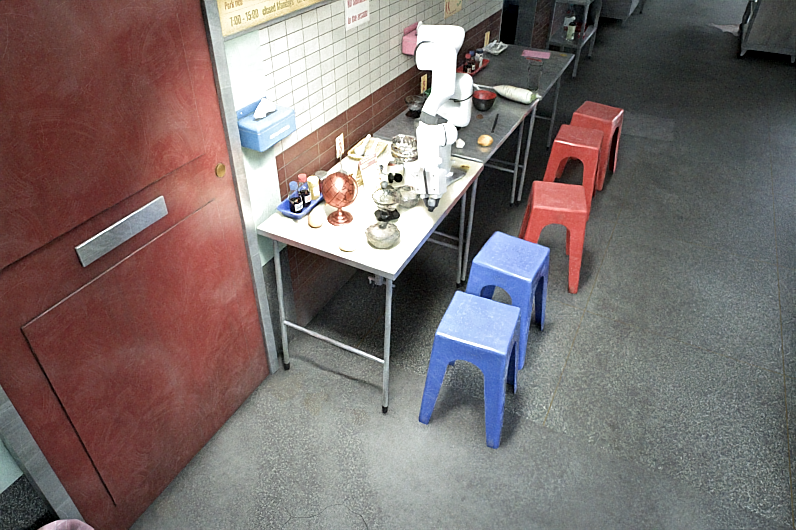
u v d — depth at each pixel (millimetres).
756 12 5869
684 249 3253
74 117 1318
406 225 2090
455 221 3467
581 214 2694
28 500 1545
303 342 2625
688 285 2988
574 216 2707
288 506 1978
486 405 2082
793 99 5194
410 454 2152
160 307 1745
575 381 2450
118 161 1461
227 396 2220
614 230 3405
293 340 2635
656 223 3472
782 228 3441
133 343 1684
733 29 7148
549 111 4895
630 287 2970
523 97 3017
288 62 2042
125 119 1445
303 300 2627
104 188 1445
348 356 2557
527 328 2412
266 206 2165
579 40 5341
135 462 1835
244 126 1850
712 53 6315
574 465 2119
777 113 4918
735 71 5821
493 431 2132
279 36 1957
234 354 2175
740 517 1958
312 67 2183
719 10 7962
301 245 1999
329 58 2270
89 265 1475
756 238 3351
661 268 3105
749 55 6269
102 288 1526
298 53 2080
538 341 2644
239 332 2165
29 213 1284
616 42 6620
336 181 1987
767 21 5866
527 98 3010
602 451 2168
